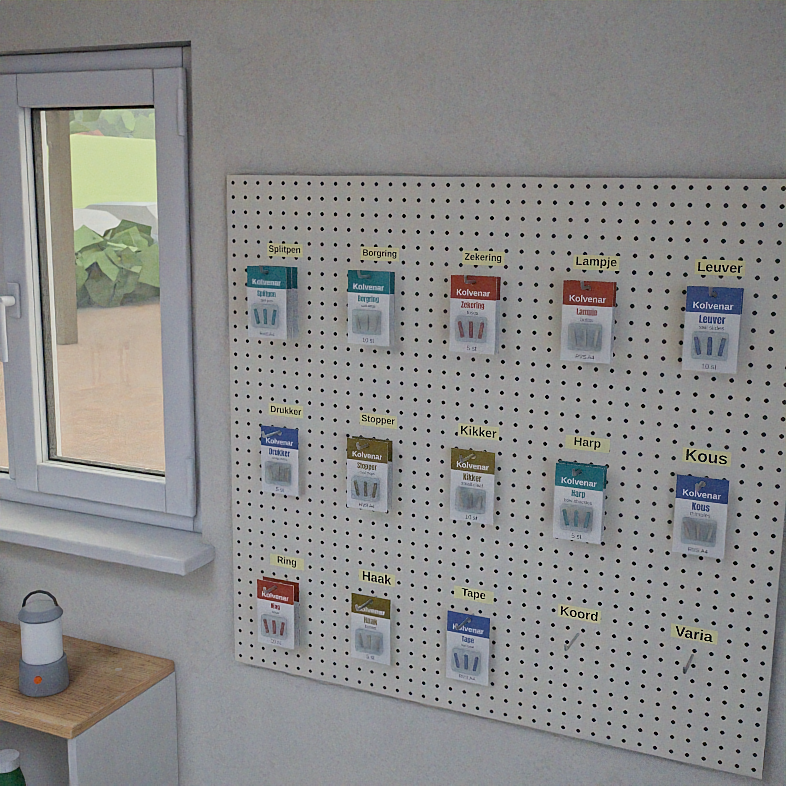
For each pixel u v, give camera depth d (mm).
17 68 2078
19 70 2077
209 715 2093
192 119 1932
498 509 1735
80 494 2167
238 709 2061
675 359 1575
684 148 1543
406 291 1738
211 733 2099
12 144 2087
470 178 1660
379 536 1836
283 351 1854
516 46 1620
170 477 2063
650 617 1658
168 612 2093
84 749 1874
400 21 1690
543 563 1718
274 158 1825
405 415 1776
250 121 1832
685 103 1532
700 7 1502
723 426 1563
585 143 1601
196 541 2039
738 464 1563
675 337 1570
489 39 1635
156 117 1938
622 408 1621
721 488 1556
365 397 1802
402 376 1766
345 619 1894
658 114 1550
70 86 2006
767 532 1562
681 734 1669
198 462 2057
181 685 2110
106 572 2142
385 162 1741
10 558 2248
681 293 1556
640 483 1629
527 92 1624
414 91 1700
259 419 1899
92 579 2161
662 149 1556
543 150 1629
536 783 1818
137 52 1957
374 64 1720
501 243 1657
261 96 1815
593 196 1585
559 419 1666
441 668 1829
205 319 1940
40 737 2286
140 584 2110
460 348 1670
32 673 1935
